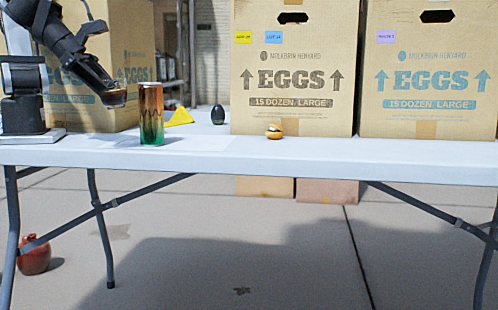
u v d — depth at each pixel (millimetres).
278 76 1158
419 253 2214
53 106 1223
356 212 2784
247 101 1181
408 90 1129
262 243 2305
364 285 1895
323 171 930
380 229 2513
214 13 8811
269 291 1836
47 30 904
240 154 958
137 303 1748
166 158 975
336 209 2835
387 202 2998
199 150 993
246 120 1191
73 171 3739
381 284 1906
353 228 2521
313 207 2868
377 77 1133
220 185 3348
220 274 1976
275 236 2397
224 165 959
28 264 1940
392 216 2722
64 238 2369
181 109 1418
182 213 2742
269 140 1125
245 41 1150
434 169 896
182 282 1906
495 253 2237
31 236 1972
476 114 1119
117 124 1221
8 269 1235
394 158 931
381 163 909
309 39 1129
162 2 11505
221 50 8913
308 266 2057
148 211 2776
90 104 1206
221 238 2366
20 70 1067
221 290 1842
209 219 2642
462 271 2040
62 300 1777
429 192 3221
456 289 1882
